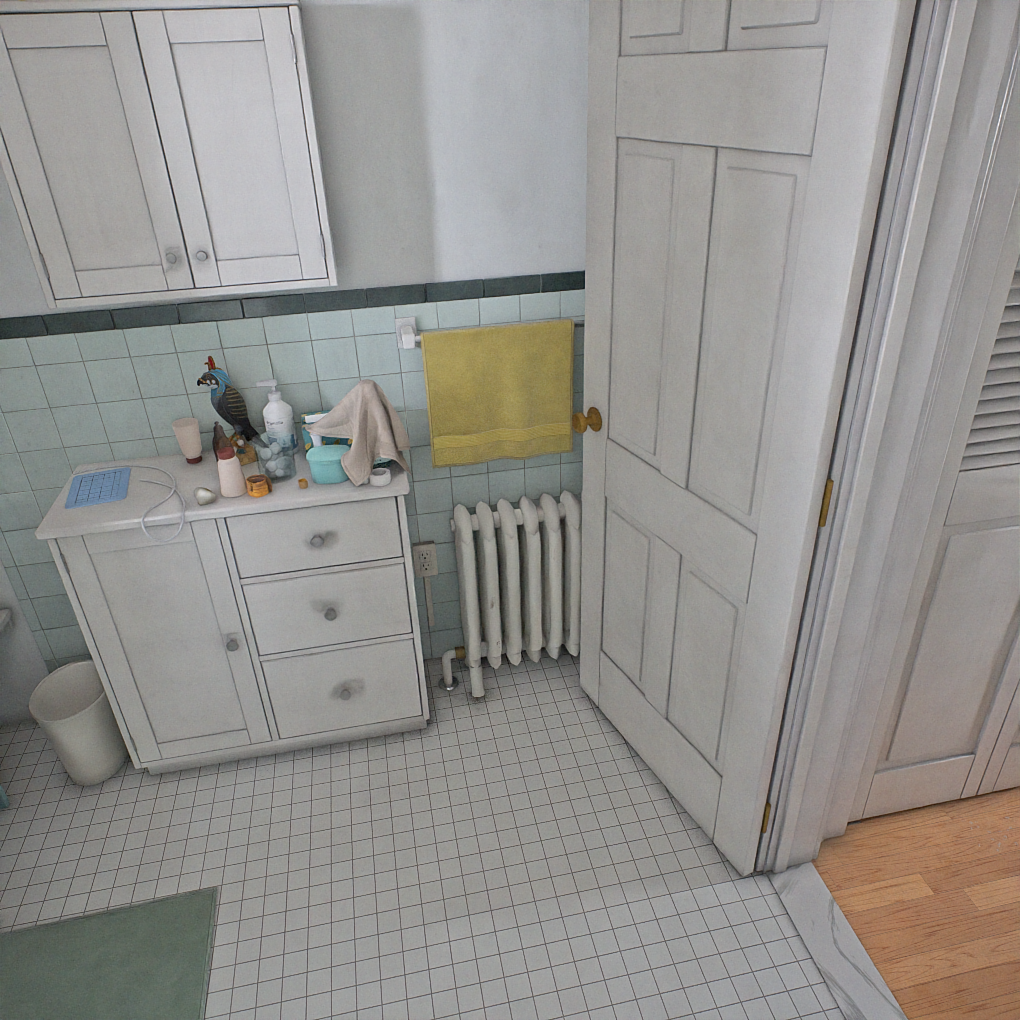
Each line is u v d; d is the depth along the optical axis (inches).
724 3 48.59
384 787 83.61
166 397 78.67
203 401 79.61
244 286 68.99
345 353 80.14
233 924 70.69
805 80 44.65
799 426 51.78
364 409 72.18
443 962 67.03
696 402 61.50
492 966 66.59
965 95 41.89
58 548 69.31
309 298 76.70
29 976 66.94
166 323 75.17
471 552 84.95
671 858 75.00
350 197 73.38
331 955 67.89
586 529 83.44
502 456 86.12
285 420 77.30
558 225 78.44
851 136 42.88
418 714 87.05
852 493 53.09
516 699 94.54
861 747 70.38
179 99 61.34
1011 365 54.51
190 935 69.64
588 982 65.15
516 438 84.58
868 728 69.27
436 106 71.15
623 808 80.21
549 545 87.08
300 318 77.56
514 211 76.94
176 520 69.61
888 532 55.90
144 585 72.94
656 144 58.13
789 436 52.84
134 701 78.68
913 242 44.94
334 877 74.47
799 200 47.52
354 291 77.23
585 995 64.25
